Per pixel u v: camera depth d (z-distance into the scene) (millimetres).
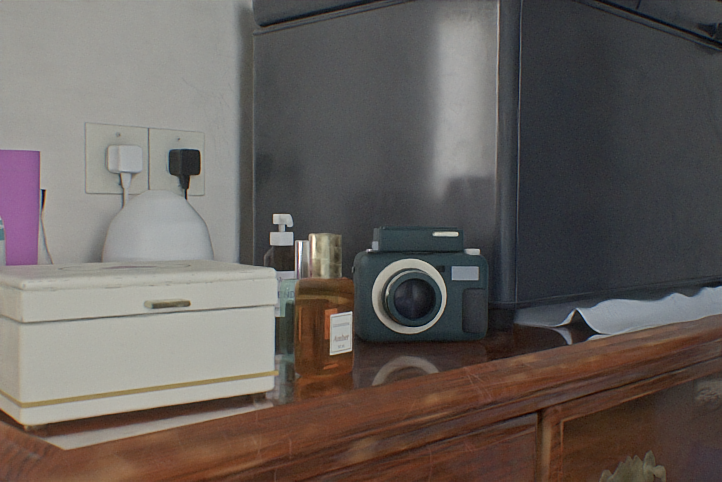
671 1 1015
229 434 476
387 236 759
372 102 917
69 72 979
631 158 965
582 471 774
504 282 807
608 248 935
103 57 1008
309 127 989
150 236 794
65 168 980
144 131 1045
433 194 860
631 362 804
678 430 918
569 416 757
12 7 929
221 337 508
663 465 895
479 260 749
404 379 593
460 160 835
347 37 941
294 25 1000
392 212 901
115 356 468
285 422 504
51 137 967
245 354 518
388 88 900
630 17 944
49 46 961
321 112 974
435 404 595
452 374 627
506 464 686
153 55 1056
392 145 898
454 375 628
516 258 808
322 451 537
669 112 1029
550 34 835
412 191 880
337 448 548
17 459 430
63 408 452
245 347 518
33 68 949
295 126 1007
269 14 1035
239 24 1149
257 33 1049
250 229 1176
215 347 506
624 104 948
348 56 941
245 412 494
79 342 456
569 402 765
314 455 534
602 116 914
